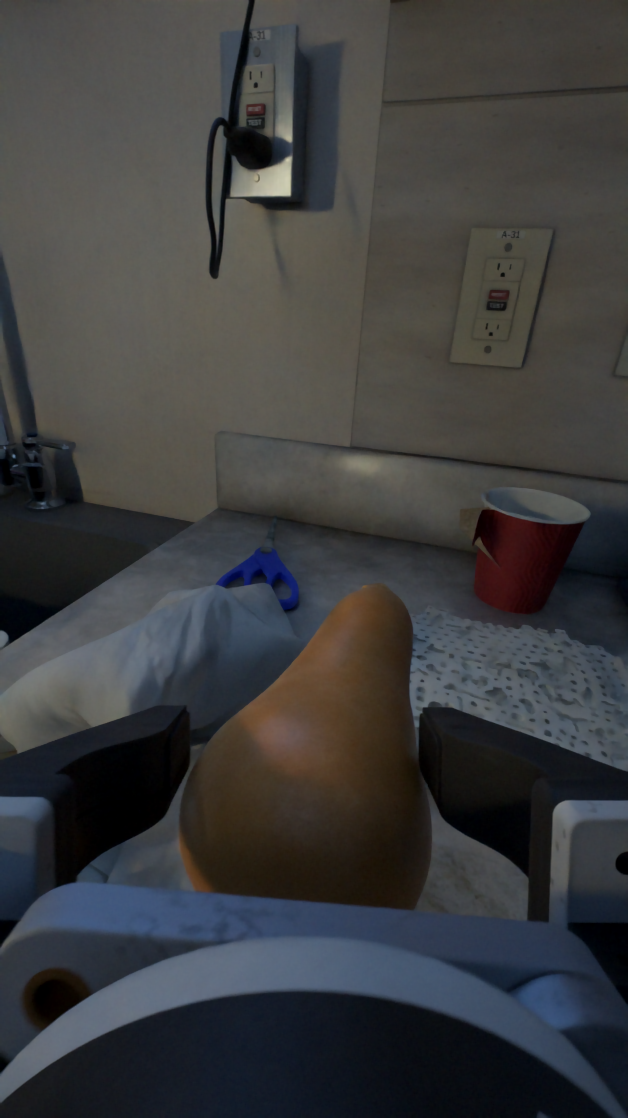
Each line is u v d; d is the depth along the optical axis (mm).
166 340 578
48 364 645
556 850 60
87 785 97
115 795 103
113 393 631
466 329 463
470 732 112
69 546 634
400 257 460
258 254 506
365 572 489
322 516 584
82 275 577
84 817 97
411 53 398
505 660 337
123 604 412
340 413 547
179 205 511
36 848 57
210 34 442
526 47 375
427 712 128
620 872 57
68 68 490
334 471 555
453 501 526
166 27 450
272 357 546
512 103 391
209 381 582
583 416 466
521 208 416
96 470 693
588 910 58
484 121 401
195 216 510
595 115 379
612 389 449
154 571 467
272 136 416
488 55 384
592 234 408
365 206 458
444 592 460
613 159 386
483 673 324
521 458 499
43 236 573
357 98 427
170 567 477
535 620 424
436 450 523
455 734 110
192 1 436
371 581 473
